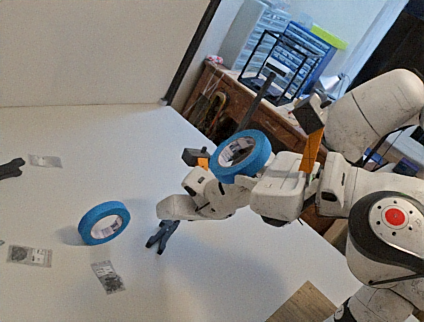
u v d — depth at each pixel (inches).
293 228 57.44
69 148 48.50
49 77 51.22
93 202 42.70
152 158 55.34
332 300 47.92
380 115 29.74
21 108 50.69
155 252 40.89
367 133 30.64
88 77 55.91
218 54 108.45
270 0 110.35
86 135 52.48
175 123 67.79
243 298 41.32
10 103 49.57
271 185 25.54
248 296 41.89
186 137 65.40
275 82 116.09
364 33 106.79
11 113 48.87
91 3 48.62
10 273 31.68
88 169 46.88
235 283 42.59
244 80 102.27
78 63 53.08
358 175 25.12
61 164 45.19
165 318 34.93
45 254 34.60
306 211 93.23
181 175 55.20
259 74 109.57
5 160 41.76
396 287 35.64
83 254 36.49
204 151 40.23
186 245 43.93
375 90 29.89
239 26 103.68
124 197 45.74
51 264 34.04
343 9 109.24
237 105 100.83
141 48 59.65
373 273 22.19
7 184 39.17
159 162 55.33
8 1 41.44
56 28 47.42
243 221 52.97
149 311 34.76
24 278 31.88
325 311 44.48
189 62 68.38
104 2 49.85
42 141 47.19
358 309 36.36
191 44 66.80
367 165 94.30
